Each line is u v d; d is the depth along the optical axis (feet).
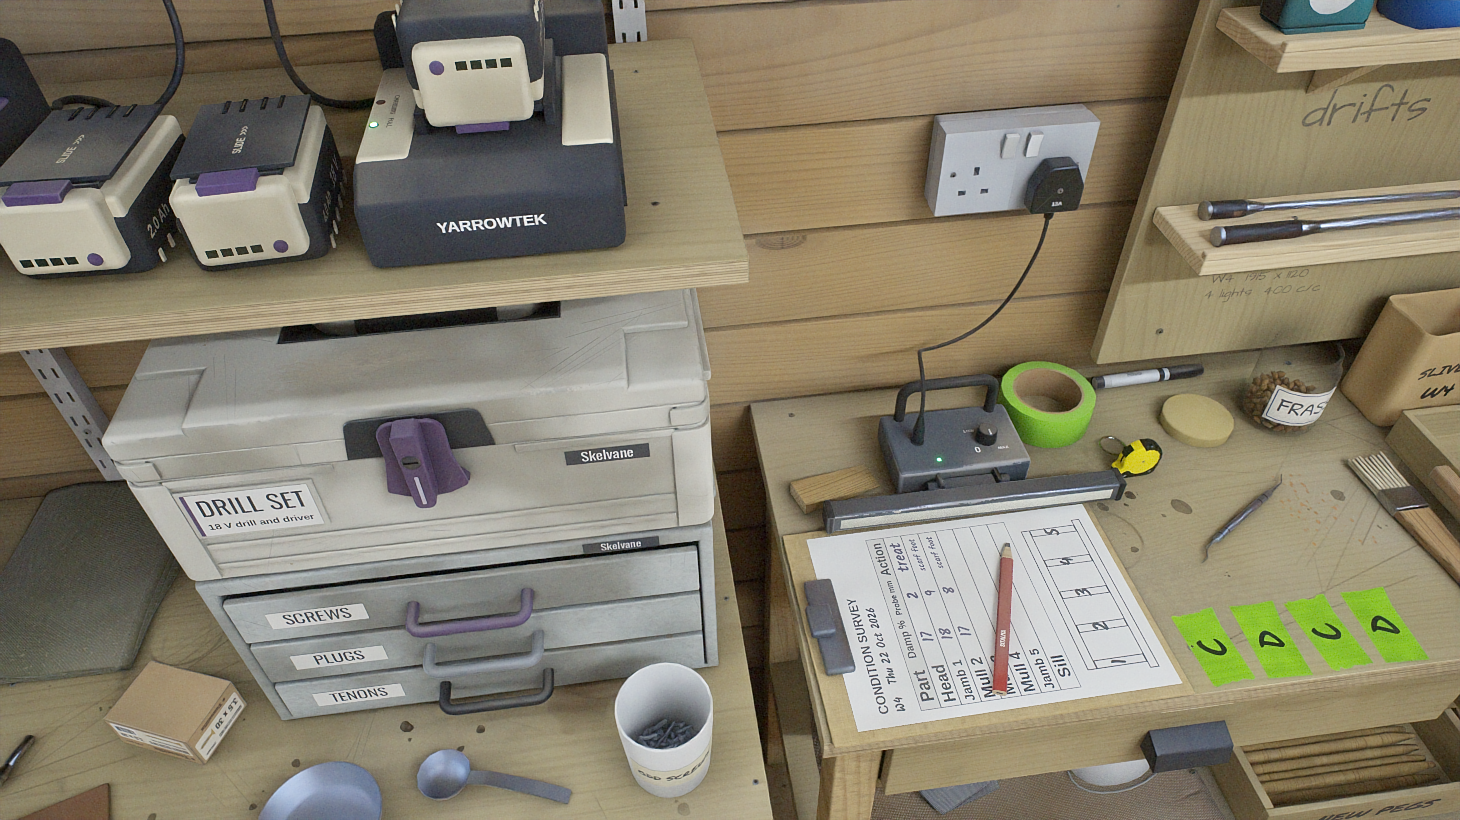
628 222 1.938
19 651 2.985
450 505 2.291
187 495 2.148
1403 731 4.251
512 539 2.402
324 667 2.645
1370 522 3.169
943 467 3.215
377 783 2.684
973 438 3.312
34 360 3.051
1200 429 3.445
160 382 2.160
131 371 3.206
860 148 2.996
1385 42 2.404
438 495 2.263
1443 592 2.962
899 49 2.794
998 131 2.870
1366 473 3.279
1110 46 2.873
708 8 2.659
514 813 2.614
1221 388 3.666
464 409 2.088
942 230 3.246
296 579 2.399
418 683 2.755
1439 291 3.389
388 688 2.751
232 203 1.697
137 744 2.767
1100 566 3.044
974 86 2.904
